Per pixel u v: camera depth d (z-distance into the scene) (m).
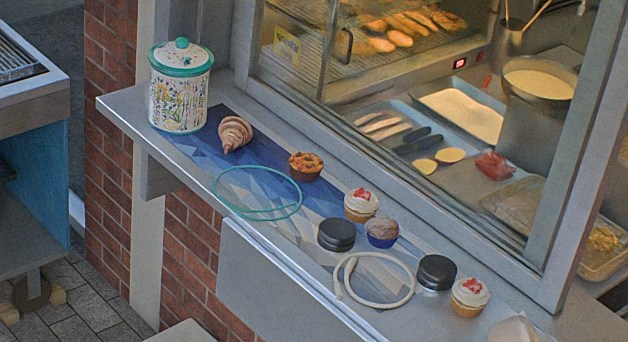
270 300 1.931
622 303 2.067
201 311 2.722
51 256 2.875
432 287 1.811
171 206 2.665
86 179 3.016
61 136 2.672
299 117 2.197
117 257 3.021
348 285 1.807
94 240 3.110
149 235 2.815
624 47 1.504
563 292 1.771
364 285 1.823
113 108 2.227
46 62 2.603
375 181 2.069
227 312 2.615
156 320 2.953
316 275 1.836
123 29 2.569
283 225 1.943
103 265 3.117
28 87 2.497
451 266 1.826
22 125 2.535
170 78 2.082
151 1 2.424
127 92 2.286
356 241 1.923
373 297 1.798
